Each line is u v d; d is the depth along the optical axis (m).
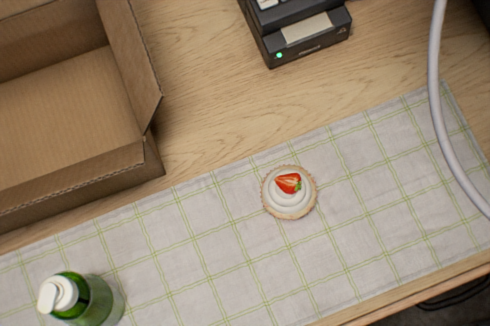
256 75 0.984
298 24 0.932
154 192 0.951
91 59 0.994
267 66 0.972
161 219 0.941
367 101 0.970
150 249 0.932
